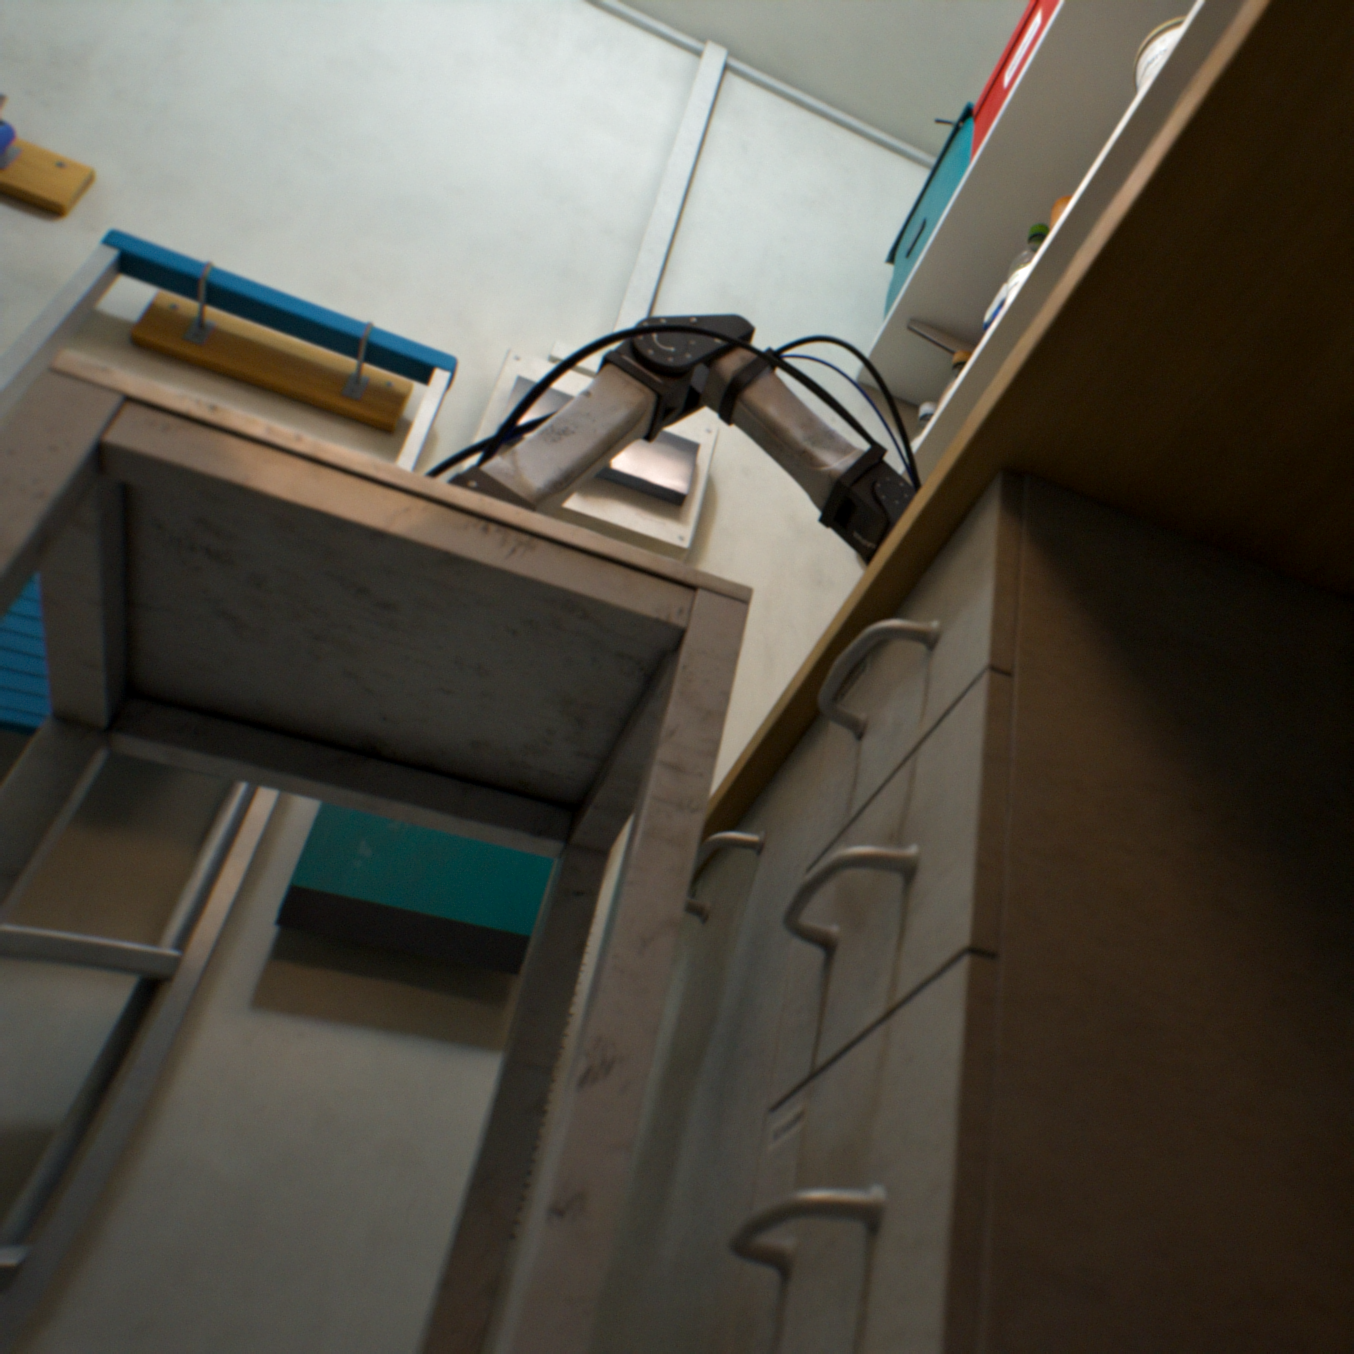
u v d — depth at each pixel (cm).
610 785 109.9
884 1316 61.1
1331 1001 74.6
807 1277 71.4
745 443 205.4
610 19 243.7
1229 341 77.0
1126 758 77.0
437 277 194.4
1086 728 76.8
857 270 239.8
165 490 83.1
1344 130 66.3
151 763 142.7
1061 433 83.3
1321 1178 68.2
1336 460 84.3
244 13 203.6
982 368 173.4
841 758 98.7
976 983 64.9
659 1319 95.2
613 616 91.4
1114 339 77.2
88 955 119.3
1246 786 80.4
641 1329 98.8
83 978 130.5
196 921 136.9
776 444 129.2
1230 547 91.3
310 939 140.7
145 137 183.9
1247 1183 65.9
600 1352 107.9
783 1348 71.4
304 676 105.5
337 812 142.6
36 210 170.9
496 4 231.2
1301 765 83.7
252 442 84.7
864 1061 73.9
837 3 243.2
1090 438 83.6
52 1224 110.8
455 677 104.8
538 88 225.3
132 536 92.7
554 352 192.6
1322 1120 70.1
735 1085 96.6
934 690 83.5
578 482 117.9
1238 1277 63.1
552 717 108.8
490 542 88.5
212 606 98.7
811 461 127.8
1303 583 93.7
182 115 188.5
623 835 162.6
